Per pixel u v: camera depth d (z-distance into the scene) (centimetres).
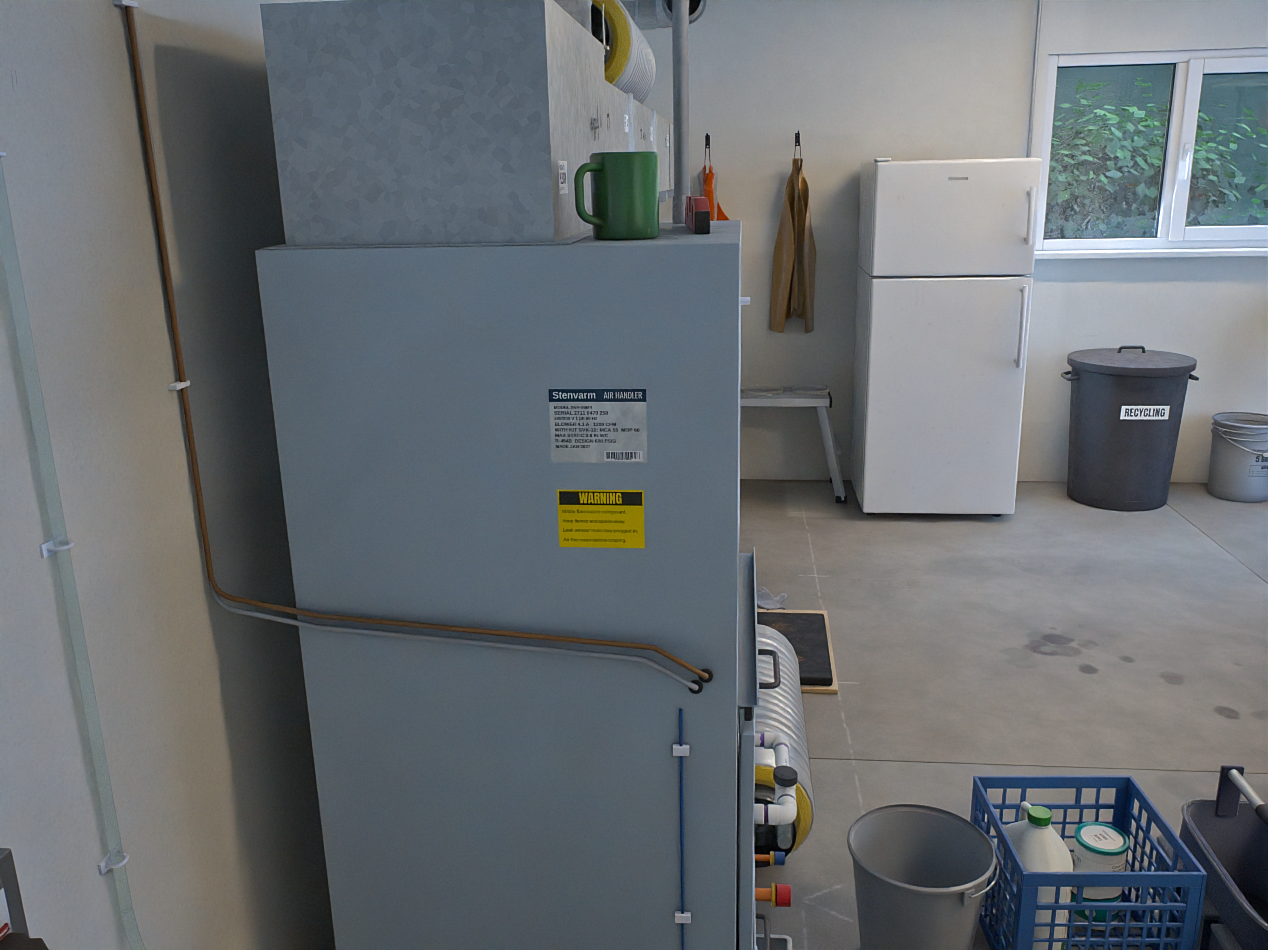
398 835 137.5
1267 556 424.1
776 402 496.9
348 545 126.9
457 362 119.4
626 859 135.0
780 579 411.5
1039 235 501.7
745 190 507.1
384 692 131.9
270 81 115.6
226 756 133.5
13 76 93.7
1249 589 391.9
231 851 135.0
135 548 113.1
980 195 433.8
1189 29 469.5
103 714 107.6
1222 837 223.0
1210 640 350.9
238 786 136.7
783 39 487.2
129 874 112.4
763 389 516.9
